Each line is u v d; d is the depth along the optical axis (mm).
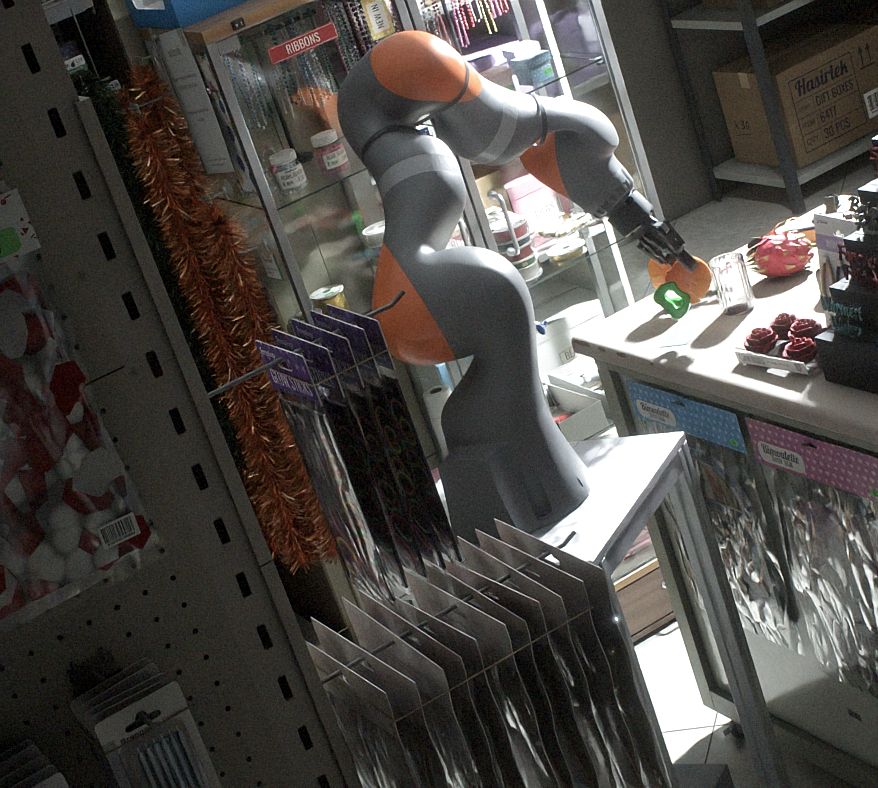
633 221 3565
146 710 1496
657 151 7108
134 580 1592
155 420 1575
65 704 1584
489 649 1745
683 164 7170
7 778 1502
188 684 1631
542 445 3206
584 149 3526
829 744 3763
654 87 7053
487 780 1748
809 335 3408
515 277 3142
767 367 3410
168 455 1586
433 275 3114
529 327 3159
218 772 1659
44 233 1505
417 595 1849
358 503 1653
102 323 1540
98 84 4012
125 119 4033
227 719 1654
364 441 1684
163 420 1578
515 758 1808
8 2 1520
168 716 1506
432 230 3191
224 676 1645
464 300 3099
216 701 1646
